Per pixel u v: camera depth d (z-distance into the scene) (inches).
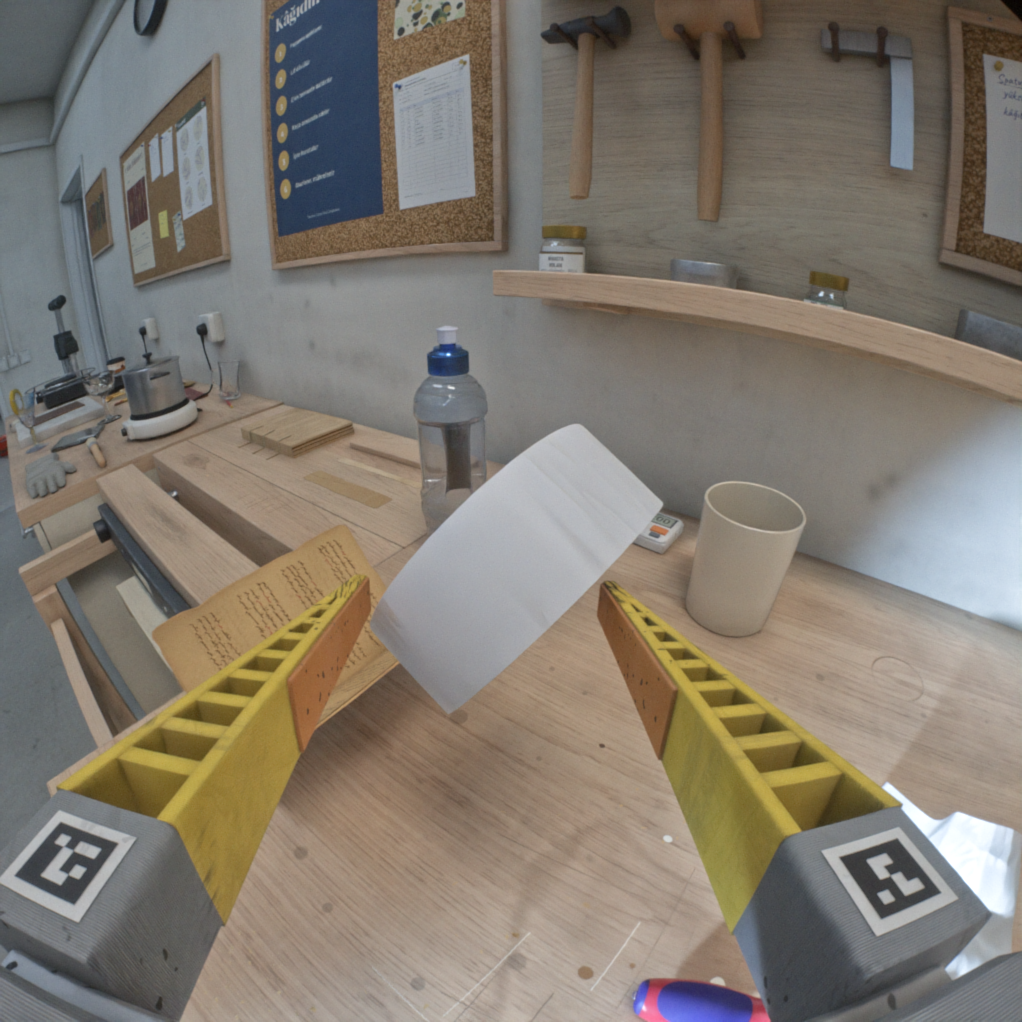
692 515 25.92
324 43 24.29
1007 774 10.27
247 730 2.78
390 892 10.09
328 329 37.75
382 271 31.63
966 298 12.91
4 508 105.63
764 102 14.14
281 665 3.64
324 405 42.44
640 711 4.30
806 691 15.13
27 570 28.06
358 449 34.42
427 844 11.33
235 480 30.74
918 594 19.16
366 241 30.65
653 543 22.80
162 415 38.92
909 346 12.15
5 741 44.23
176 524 25.77
